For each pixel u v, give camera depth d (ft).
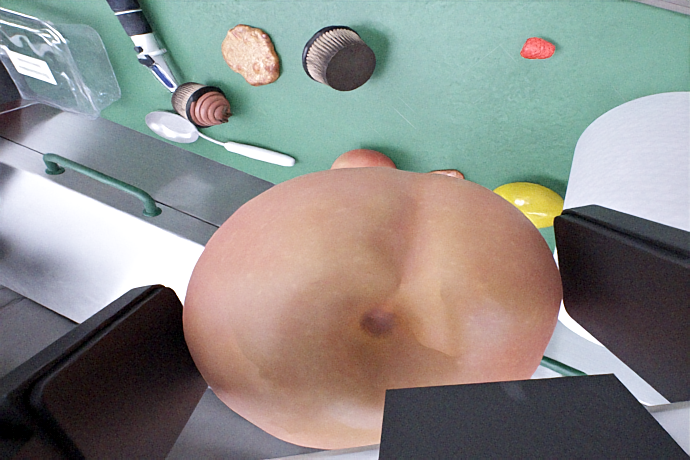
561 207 1.265
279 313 0.190
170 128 1.925
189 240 1.636
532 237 0.223
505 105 1.208
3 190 1.927
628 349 0.211
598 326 0.237
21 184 1.841
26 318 2.621
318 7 1.215
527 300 0.201
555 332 1.602
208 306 0.205
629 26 0.948
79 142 1.997
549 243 1.537
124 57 1.718
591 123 1.145
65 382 0.173
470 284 0.193
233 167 1.989
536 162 1.306
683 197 0.611
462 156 1.403
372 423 0.197
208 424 2.330
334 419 0.193
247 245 0.207
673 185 0.648
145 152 2.030
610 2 0.929
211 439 2.274
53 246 2.051
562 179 1.314
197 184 1.910
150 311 0.244
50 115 2.130
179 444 2.227
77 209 1.789
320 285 0.190
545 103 1.156
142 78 1.772
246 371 0.190
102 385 0.192
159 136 2.047
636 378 1.501
